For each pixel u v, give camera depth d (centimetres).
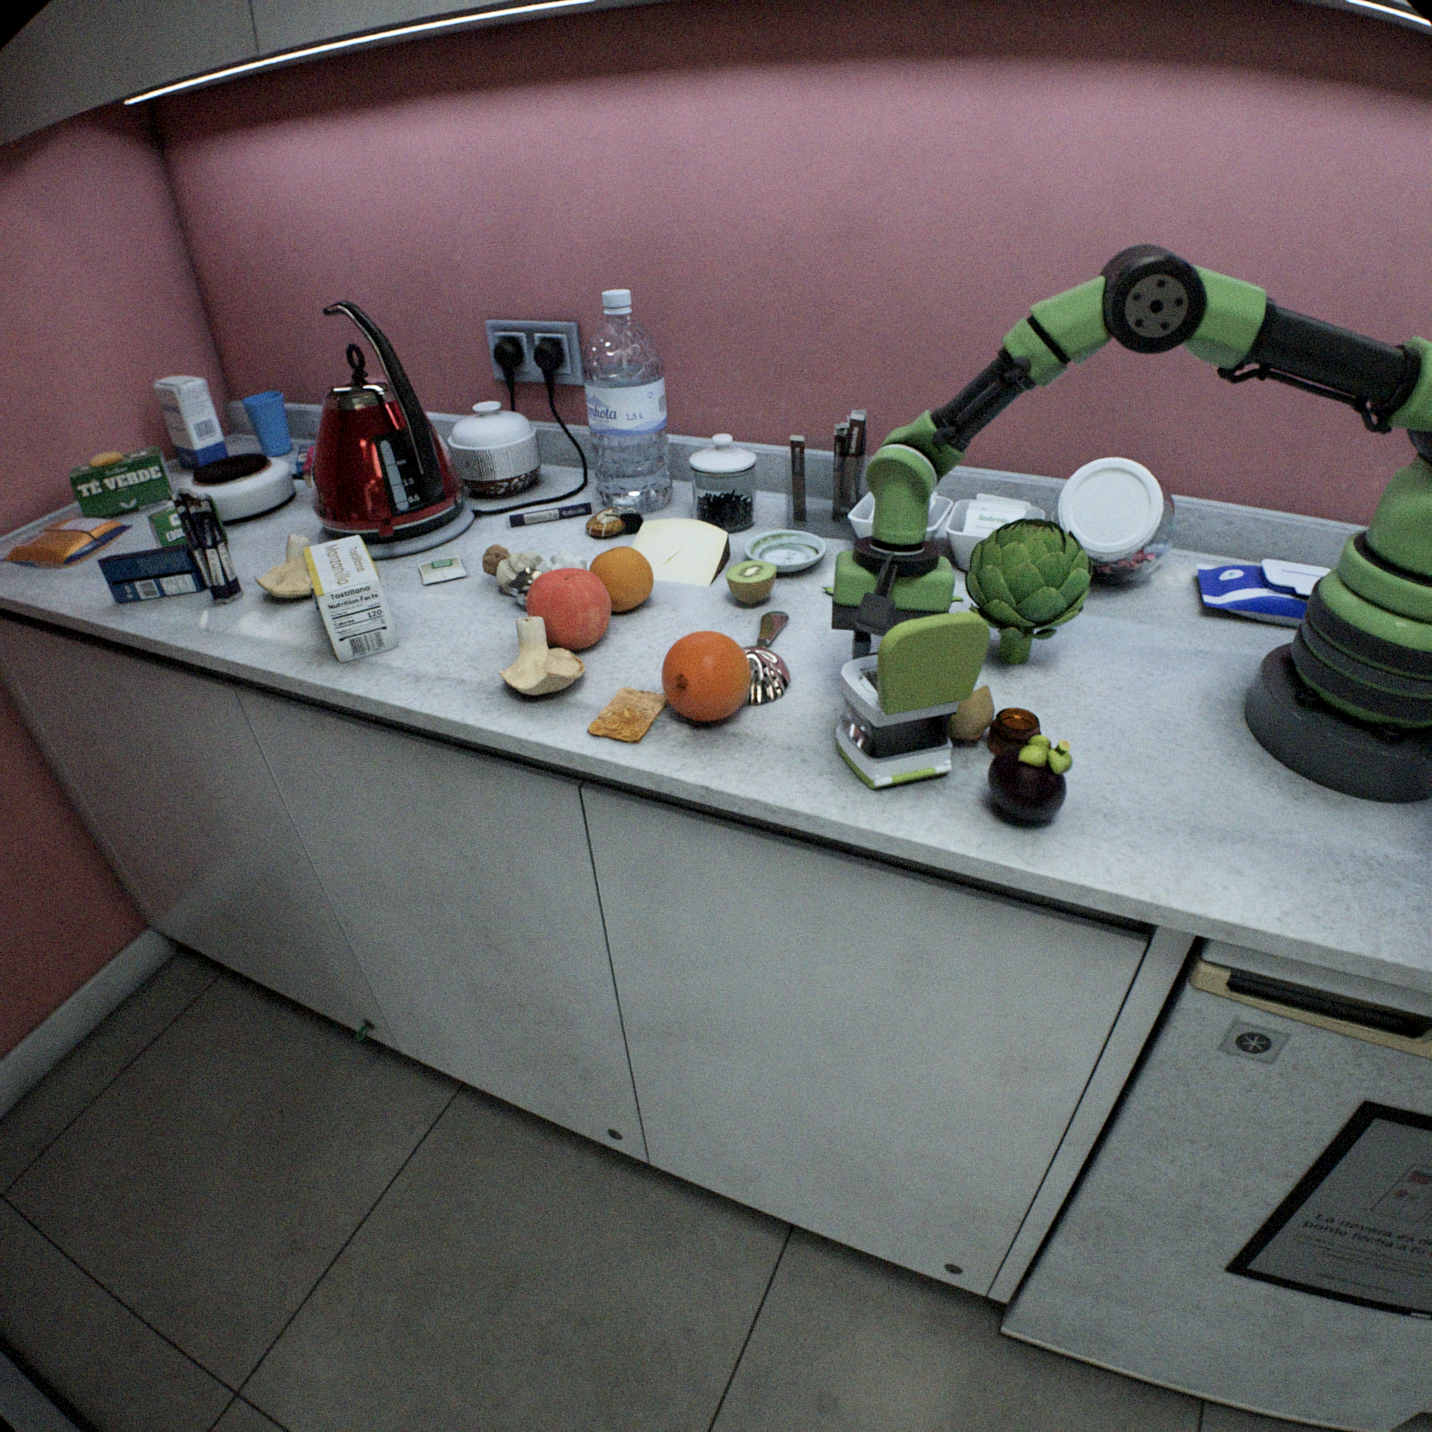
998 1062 76.1
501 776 82.1
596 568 88.6
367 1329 110.8
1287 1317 79.7
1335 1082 59.8
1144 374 92.4
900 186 91.5
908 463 62.8
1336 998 59.7
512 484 118.3
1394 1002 53.8
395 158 112.9
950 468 64.0
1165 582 93.9
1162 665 80.2
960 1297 113.0
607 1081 110.7
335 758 93.0
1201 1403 98.8
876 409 107.3
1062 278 90.3
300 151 117.8
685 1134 110.4
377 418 99.7
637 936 88.2
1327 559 93.1
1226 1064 63.3
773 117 92.3
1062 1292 93.8
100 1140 132.8
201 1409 100.5
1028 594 72.8
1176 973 61.9
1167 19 72.3
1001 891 69.0
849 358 105.1
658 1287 115.9
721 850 75.0
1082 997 67.2
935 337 99.5
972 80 82.6
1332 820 62.1
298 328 137.2
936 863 62.8
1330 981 55.1
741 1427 101.0
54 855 139.8
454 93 104.4
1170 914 56.7
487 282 118.8
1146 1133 71.7
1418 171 70.1
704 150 97.4
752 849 73.3
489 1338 110.3
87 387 127.8
